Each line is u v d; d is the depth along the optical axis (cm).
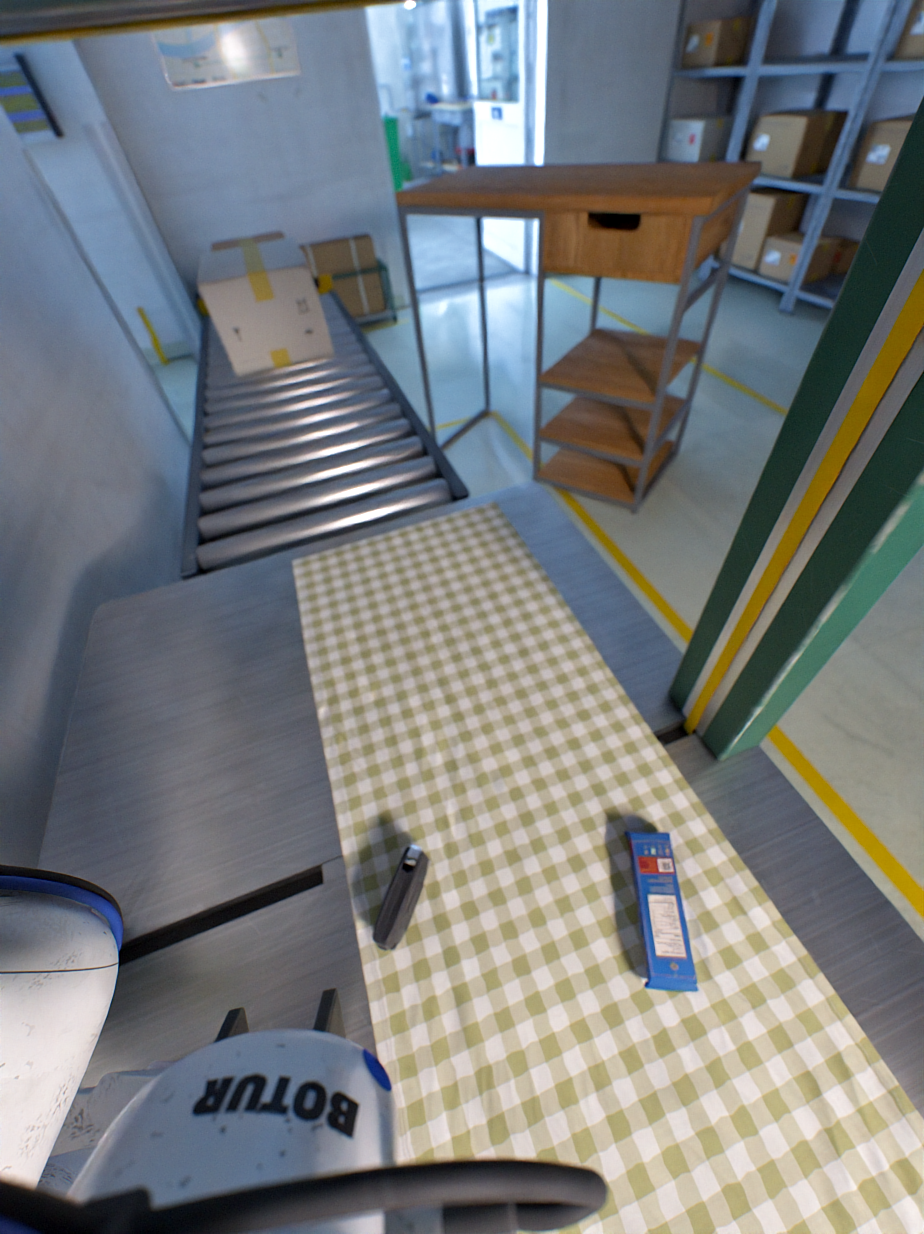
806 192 306.6
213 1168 9.5
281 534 82.4
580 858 44.3
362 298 347.5
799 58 298.2
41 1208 6.6
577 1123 33.4
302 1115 10.6
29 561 86.5
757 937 39.4
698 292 147.7
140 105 269.2
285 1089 11.1
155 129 277.0
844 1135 32.1
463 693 56.7
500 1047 36.3
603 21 308.6
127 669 63.6
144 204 282.1
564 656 59.0
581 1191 9.5
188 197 300.3
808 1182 30.9
